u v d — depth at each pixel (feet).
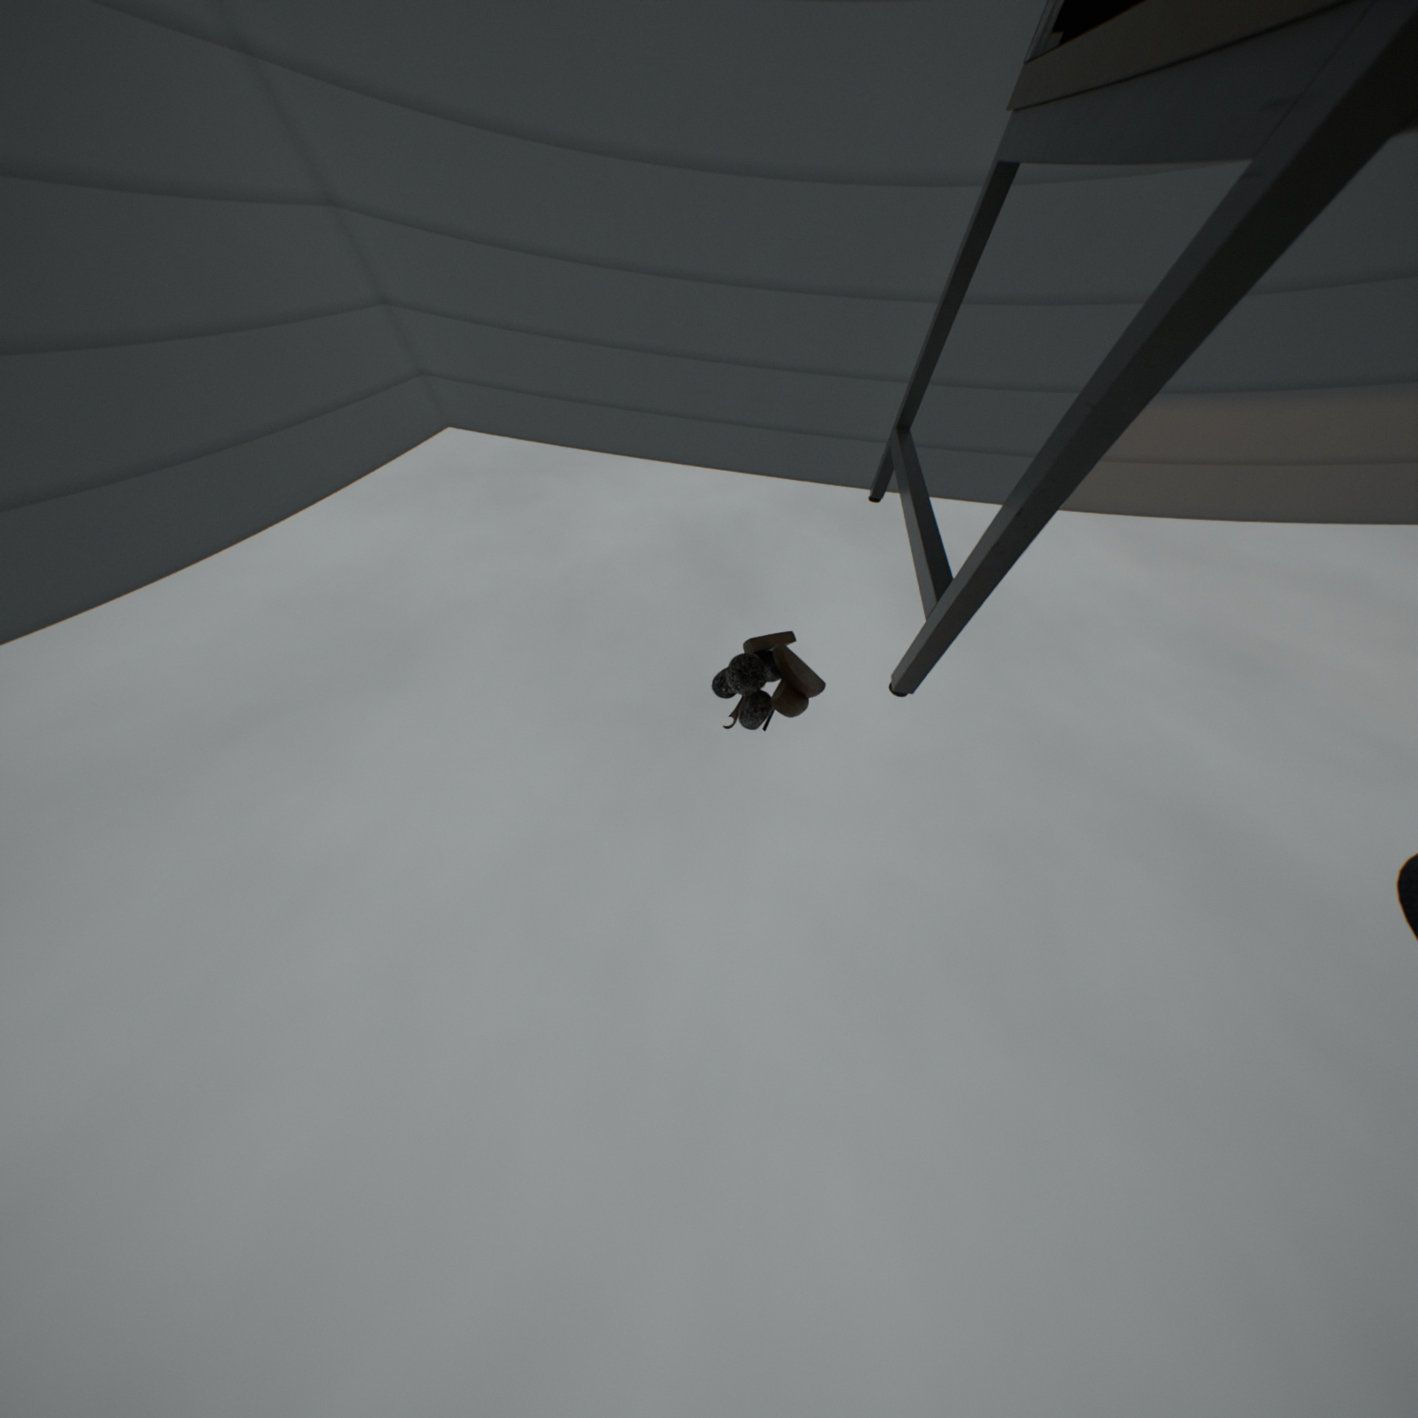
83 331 2.630
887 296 3.290
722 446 4.352
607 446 4.581
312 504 3.594
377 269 3.831
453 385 4.411
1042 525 1.623
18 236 2.497
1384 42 0.953
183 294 2.920
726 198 3.077
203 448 3.012
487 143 3.159
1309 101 1.033
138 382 2.779
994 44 2.593
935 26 2.577
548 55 2.863
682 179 3.058
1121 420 1.345
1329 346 3.312
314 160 3.464
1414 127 1.002
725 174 3.006
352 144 3.347
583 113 2.968
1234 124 1.177
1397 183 2.859
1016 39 2.580
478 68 2.965
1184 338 1.205
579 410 4.341
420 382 4.384
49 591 2.602
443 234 3.552
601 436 4.507
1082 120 1.849
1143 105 1.519
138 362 2.777
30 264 2.517
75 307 2.612
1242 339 3.294
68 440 2.601
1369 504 4.027
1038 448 3.908
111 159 2.727
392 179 3.411
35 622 2.584
